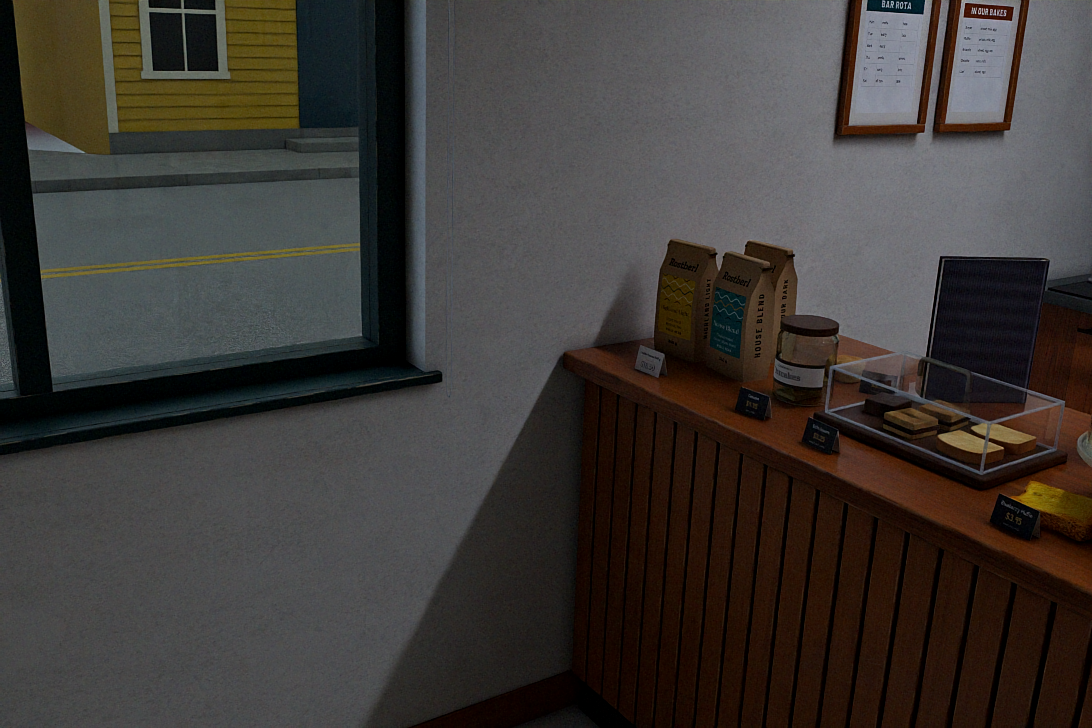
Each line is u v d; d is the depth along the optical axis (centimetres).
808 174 261.5
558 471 241.1
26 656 183.8
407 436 216.0
